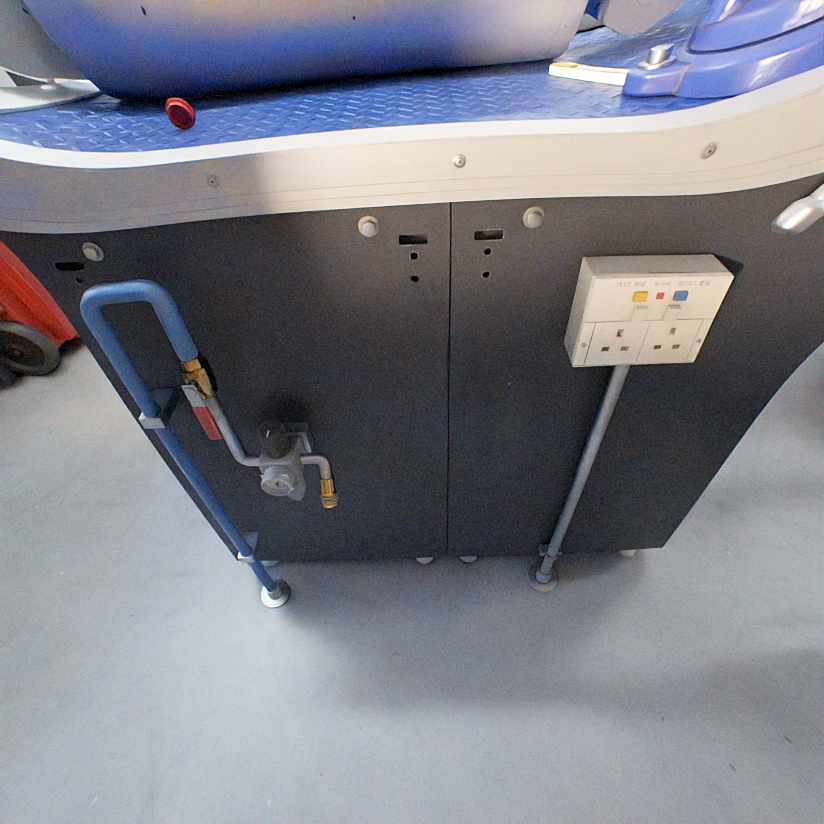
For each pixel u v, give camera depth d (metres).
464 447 0.711
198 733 0.836
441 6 0.532
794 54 0.392
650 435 0.689
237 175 0.402
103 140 0.470
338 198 0.419
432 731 0.816
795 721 0.826
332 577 1.044
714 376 0.600
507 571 1.028
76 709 0.890
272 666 0.913
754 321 0.534
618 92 0.480
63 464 1.331
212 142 0.438
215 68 0.551
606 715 0.814
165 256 0.479
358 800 0.756
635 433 0.685
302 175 0.403
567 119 0.405
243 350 0.573
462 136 0.380
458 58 0.592
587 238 0.464
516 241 0.468
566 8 0.559
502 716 0.825
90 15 0.517
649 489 0.795
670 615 0.929
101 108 0.569
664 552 1.029
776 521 1.061
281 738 0.820
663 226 0.452
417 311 0.529
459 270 0.492
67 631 0.987
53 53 0.596
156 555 1.105
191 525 1.162
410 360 0.583
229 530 0.794
